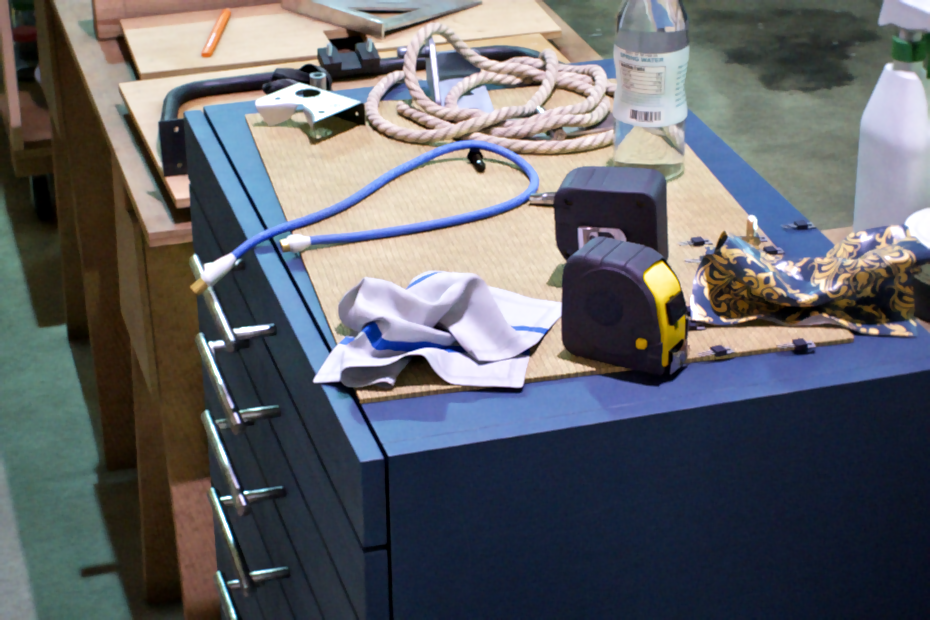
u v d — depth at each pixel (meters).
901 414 1.633
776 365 1.631
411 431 1.550
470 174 1.951
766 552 1.652
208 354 1.889
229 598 1.996
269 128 2.055
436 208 1.885
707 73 4.799
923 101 2.114
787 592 1.675
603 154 1.988
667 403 1.581
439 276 1.682
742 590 1.661
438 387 1.599
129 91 2.552
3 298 3.845
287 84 2.457
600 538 1.602
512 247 1.813
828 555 1.671
